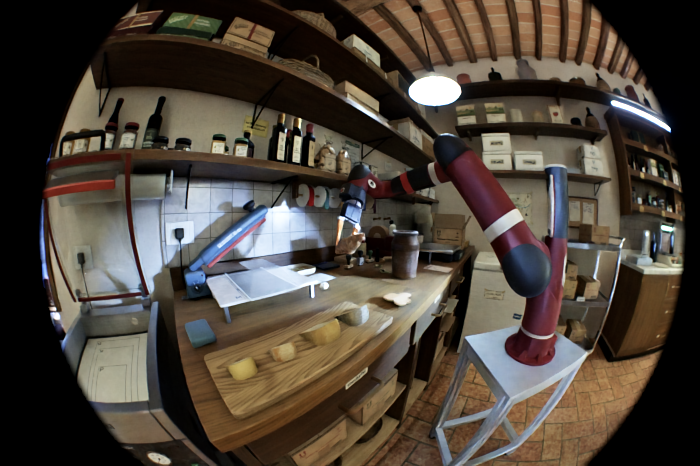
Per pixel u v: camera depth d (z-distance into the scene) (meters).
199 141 0.562
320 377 0.283
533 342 0.396
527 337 0.420
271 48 0.664
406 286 0.768
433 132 1.839
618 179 0.695
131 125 0.224
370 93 1.215
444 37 1.303
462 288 1.898
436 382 1.115
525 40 0.873
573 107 0.926
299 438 0.221
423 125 1.701
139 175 0.311
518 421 0.541
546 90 1.027
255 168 0.571
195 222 0.588
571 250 1.174
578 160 1.007
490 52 1.287
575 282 0.902
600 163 0.754
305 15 0.547
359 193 0.753
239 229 0.633
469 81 1.497
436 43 1.392
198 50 0.280
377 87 1.134
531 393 0.283
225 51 0.341
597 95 0.572
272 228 0.879
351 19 0.810
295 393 0.237
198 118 0.532
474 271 1.330
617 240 0.765
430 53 1.621
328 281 0.819
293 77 0.579
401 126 1.442
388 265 1.111
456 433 0.633
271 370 0.263
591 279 0.853
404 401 0.723
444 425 0.632
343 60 0.849
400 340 0.509
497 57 1.339
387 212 1.693
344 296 0.666
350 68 0.927
